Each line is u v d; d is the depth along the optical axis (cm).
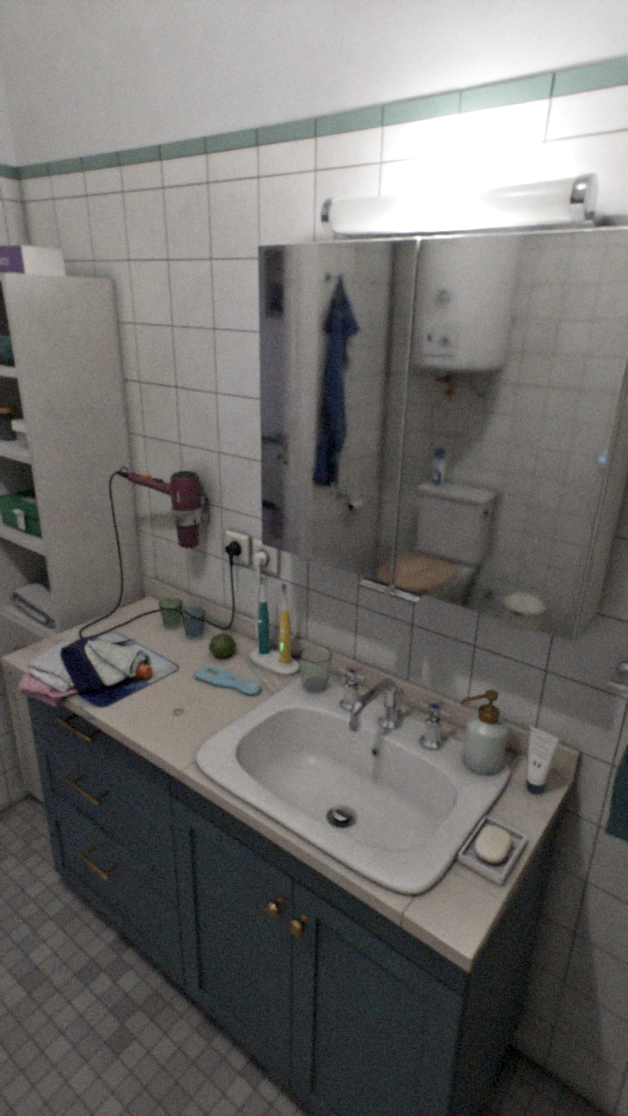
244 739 137.1
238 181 139.3
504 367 100.3
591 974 142.8
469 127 108.1
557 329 94.1
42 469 169.8
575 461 97.8
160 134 148.9
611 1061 146.4
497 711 124.7
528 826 116.9
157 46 142.4
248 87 131.5
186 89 140.9
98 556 190.6
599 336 91.0
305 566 160.1
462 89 107.3
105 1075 156.4
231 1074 156.8
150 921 168.1
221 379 159.3
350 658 159.2
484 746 124.2
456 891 103.8
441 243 100.9
